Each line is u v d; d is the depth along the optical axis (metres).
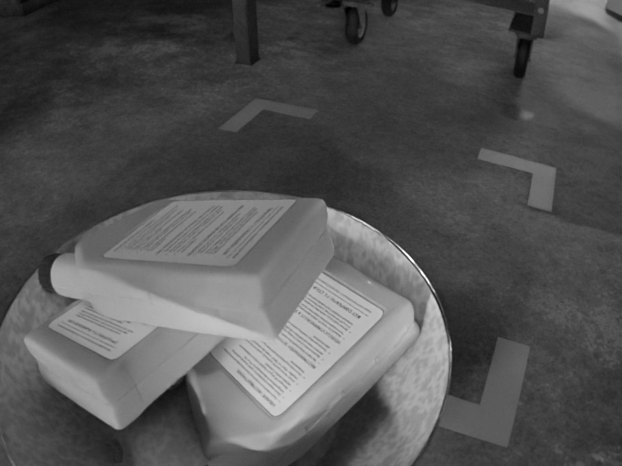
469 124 1.020
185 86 1.151
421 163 0.906
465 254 0.730
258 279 0.364
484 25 1.530
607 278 0.691
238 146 0.946
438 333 0.495
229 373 0.493
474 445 0.509
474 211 0.805
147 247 0.436
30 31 1.597
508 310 0.650
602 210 0.812
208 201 0.509
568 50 1.410
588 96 1.161
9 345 0.467
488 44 1.392
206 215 0.477
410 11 1.605
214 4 1.667
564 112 1.083
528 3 1.038
